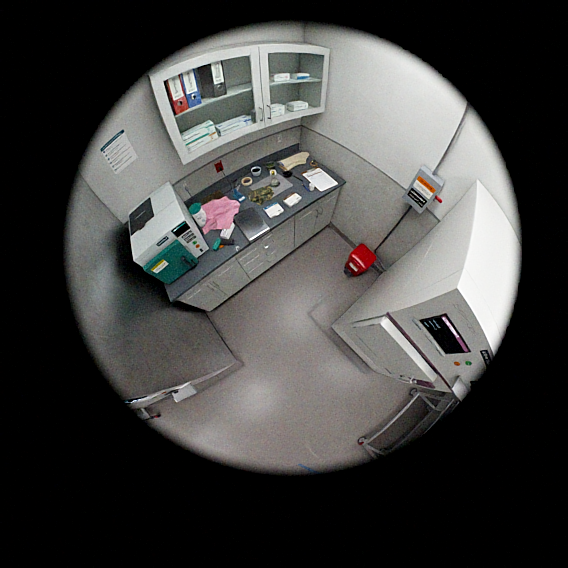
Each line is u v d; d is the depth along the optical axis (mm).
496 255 334
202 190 1446
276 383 1538
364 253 1867
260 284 2074
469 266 320
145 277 997
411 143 873
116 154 618
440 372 474
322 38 599
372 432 1111
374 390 1439
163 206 964
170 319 1001
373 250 1966
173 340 853
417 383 710
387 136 992
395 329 645
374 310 882
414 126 764
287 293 2027
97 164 521
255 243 1457
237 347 1722
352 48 567
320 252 2270
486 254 337
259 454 982
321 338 1785
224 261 1243
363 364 1616
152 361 532
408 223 1325
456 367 363
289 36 618
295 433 1200
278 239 1690
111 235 742
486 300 267
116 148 588
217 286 1441
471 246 350
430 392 1265
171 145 932
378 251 1898
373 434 1089
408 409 1206
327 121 1321
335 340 1769
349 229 2127
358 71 726
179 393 684
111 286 553
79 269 331
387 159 1132
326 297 2003
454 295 313
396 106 757
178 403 1261
